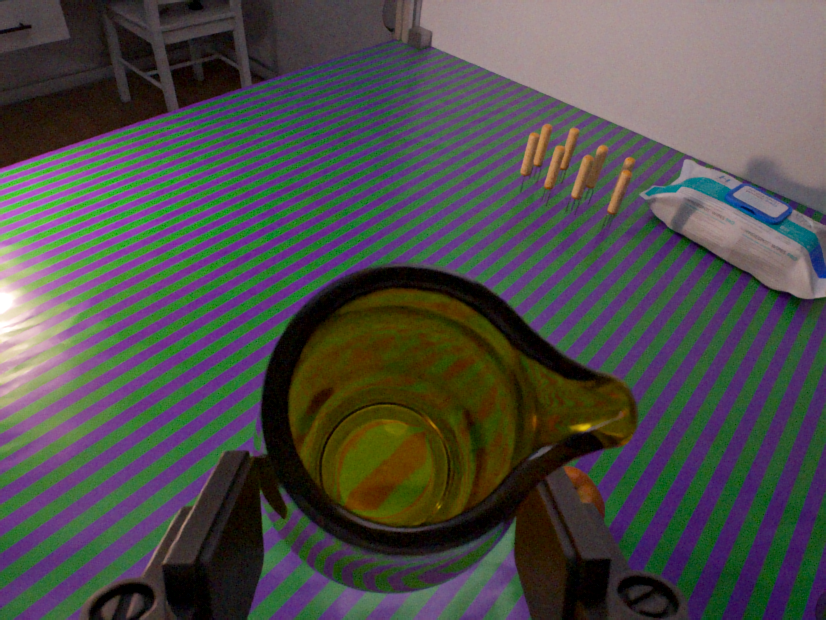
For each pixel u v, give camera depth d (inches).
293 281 29.61
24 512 19.93
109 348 25.38
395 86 47.23
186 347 25.87
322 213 33.96
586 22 43.96
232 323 27.16
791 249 31.32
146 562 19.21
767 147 40.15
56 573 18.65
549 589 4.32
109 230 30.98
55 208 31.84
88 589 18.42
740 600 20.28
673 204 35.25
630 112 45.21
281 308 28.17
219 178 35.45
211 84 114.89
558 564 4.10
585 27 44.20
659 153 43.67
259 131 39.94
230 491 4.58
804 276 30.93
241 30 98.00
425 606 19.14
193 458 22.08
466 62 52.35
